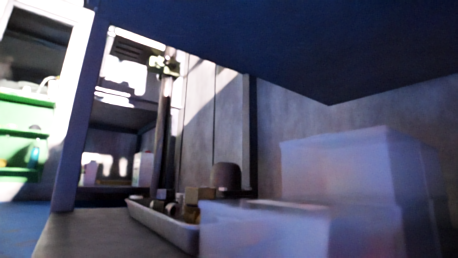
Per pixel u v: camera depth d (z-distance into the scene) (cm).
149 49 117.0
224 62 42.1
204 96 149.4
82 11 255.1
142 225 40.4
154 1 27.5
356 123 64.9
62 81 232.5
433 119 50.2
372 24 30.3
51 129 214.8
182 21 31.1
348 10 28.0
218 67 140.6
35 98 194.2
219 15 29.8
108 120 217.9
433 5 26.4
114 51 119.8
